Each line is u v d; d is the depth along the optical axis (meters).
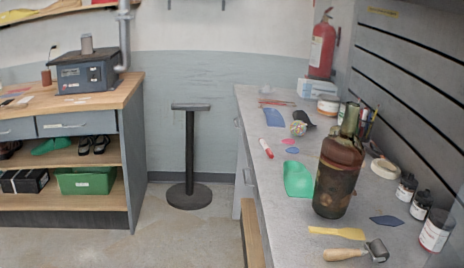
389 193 0.995
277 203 0.920
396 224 0.864
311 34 1.942
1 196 2.260
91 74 1.681
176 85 2.224
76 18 1.869
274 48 2.030
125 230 2.273
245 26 1.939
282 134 1.285
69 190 2.231
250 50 2.049
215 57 2.090
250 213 2.143
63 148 2.208
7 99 1.826
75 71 1.668
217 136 2.475
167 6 1.852
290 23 1.904
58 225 2.257
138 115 2.152
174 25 1.942
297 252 0.774
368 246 0.796
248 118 1.400
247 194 2.259
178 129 2.442
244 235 2.096
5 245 2.123
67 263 2.021
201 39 2.007
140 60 2.100
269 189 0.972
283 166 1.037
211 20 1.918
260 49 2.041
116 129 1.754
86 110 1.642
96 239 2.197
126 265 2.028
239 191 2.246
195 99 2.291
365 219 0.881
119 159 2.067
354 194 0.953
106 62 1.665
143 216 2.393
